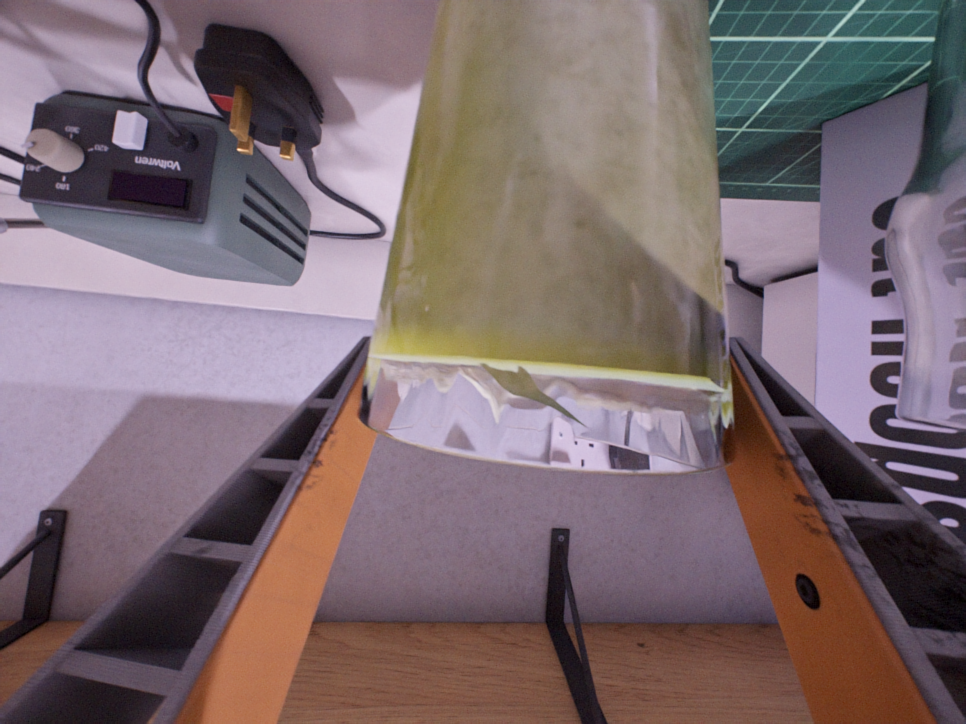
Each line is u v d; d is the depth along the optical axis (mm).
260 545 56
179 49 167
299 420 76
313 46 159
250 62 149
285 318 409
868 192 157
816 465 63
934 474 134
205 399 394
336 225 371
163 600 58
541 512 432
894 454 143
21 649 327
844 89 154
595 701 305
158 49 168
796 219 276
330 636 374
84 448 377
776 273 401
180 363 393
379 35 151
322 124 212
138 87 194
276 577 57
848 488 58
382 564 407
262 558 55
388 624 398
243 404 398
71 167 189
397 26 146
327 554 71
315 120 184
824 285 166
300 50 161
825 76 149
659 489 452
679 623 443
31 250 362
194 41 161
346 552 403
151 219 199
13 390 372
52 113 192
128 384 386
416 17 141
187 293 377
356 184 281
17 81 197
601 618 433
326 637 372
